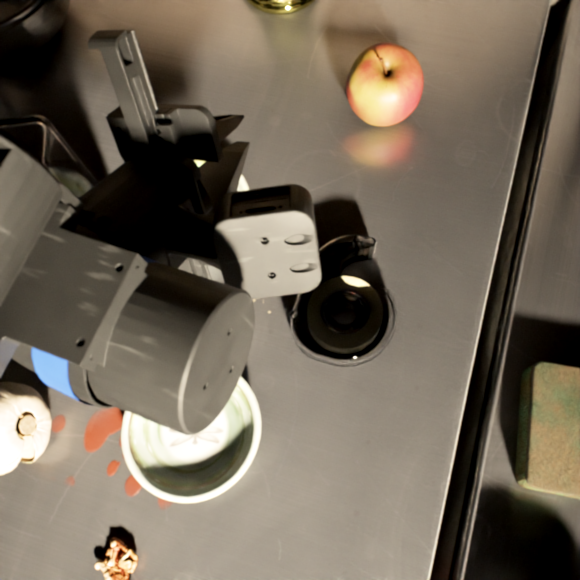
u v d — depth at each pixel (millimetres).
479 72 479
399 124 468
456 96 473
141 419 391
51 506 391
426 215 441
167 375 198
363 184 453
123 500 389
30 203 180
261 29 507
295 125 474
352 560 369
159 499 388
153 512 386
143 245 259
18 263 187
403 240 436
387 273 429
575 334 466
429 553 368
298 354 413
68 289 204
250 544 376
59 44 516
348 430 394
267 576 369
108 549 375
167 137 285
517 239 517
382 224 441
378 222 442
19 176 174
